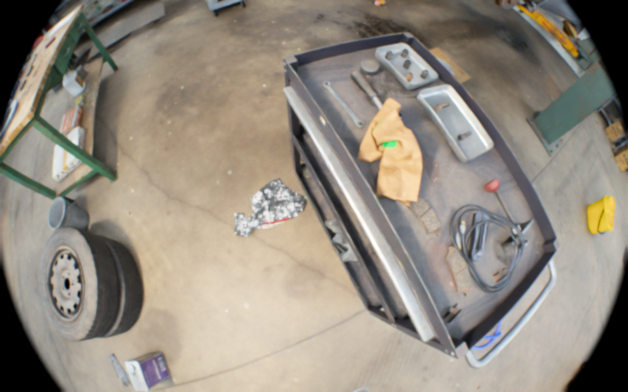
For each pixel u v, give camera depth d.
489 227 0.472
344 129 0.536
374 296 1.044
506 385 0.947
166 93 1.577
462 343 0.349
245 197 1.325
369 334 1.107
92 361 0.898
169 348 1.018
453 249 0.448
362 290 1.053
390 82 0.596
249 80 1.616
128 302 0.954
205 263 1.195
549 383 0.888
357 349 1.079
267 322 1.113
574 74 2.332
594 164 1.617
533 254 0.451
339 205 0.830
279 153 1.421
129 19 2.082
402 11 2.102
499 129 1.594
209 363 1.013
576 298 1.122
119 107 1.539
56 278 0.748
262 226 1.257
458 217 0.477
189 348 1.032
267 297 1.156
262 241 1.250
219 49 1.748
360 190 0.489
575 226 1.339
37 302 0.948
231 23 1.895
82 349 0.913
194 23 1.921
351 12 2.008
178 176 1.352
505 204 0.464
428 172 0.510
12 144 0.542
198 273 1.175
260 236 1.258
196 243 1.228
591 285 1.148
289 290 1.173
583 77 0.939
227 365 1.018
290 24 1.884
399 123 0.458
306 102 0.552
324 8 2.015
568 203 1.410
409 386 1.000
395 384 1.007
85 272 0.759
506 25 2.417
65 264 0.778
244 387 0.981
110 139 1.434
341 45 0.589
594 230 1.274
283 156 1.415
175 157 1.394
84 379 0.827
